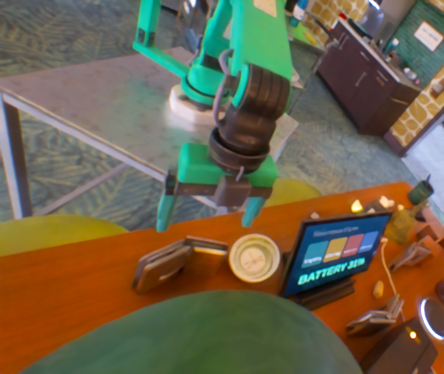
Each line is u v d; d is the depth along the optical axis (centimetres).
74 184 113.6
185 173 26.9
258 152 30.1
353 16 416.1
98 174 122.0
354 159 278.2
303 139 246.6
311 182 209.5
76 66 67.9
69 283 33.2
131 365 11.8
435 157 456.3
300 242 41.6
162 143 67.0
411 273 73.4
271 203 90.2
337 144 279.2
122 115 65.9
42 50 149.8
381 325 47.7
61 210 104.9
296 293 46.5
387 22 339.5
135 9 232.7
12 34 145.7
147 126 67.9
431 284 75.2
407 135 351.5
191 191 28.7
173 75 87.8
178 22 153.1
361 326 46.9
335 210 73.0
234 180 29.4
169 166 63.7
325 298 51.3
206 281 42.3
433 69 324.7
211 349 13.2
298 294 47.1
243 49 27.0
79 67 68.2
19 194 73.0
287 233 58.1
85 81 66.4
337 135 293.9
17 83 56.3
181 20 157.2
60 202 91.1
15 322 28.7
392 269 69.6
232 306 17.0
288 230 58.8
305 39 170.0
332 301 52.1
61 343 29.5
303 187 105.6
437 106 322.7
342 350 19.7
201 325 14.6
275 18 35.8
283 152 215.1
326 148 260.0
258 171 31.9
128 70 77.5
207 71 73.4
